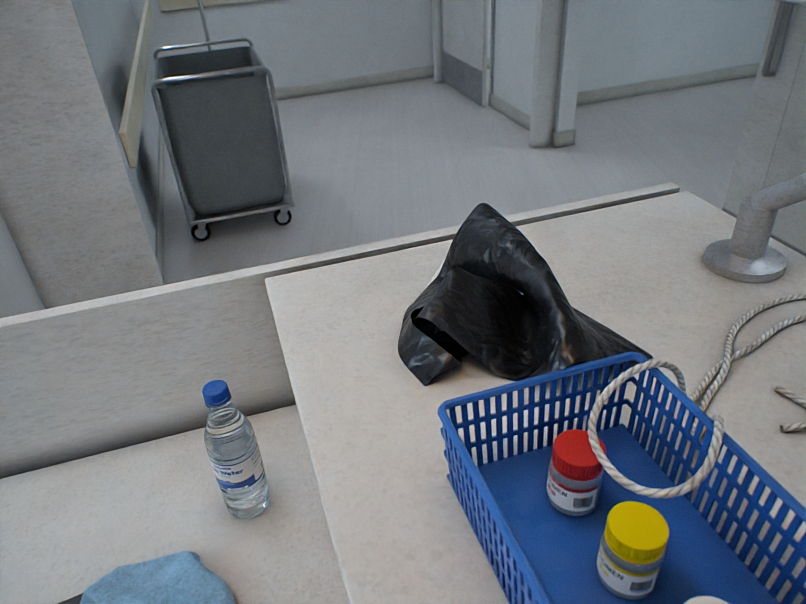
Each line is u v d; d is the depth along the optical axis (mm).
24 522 881
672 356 703
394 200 3615
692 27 4794
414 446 616
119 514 882
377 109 5105
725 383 662
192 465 950
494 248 773
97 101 1808
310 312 824
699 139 4096
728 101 4697
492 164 3970
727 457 487
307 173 4047
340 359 738
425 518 546
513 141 4288
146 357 936
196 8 4979
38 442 959
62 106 1788
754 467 459
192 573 763
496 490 562
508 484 567
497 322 716
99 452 1003
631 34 4674
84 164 1887
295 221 3469
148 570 798
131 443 1012
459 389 681
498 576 493
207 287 905
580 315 758
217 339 957
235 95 2981
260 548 821
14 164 1830
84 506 898
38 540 854
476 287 717
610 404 599
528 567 403
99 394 946
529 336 744
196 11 4990
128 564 805
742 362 687
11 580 806
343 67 5558
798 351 697
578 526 526
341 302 839
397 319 798
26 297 1942
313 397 686
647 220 976
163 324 916
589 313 782
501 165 3947
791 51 2196
